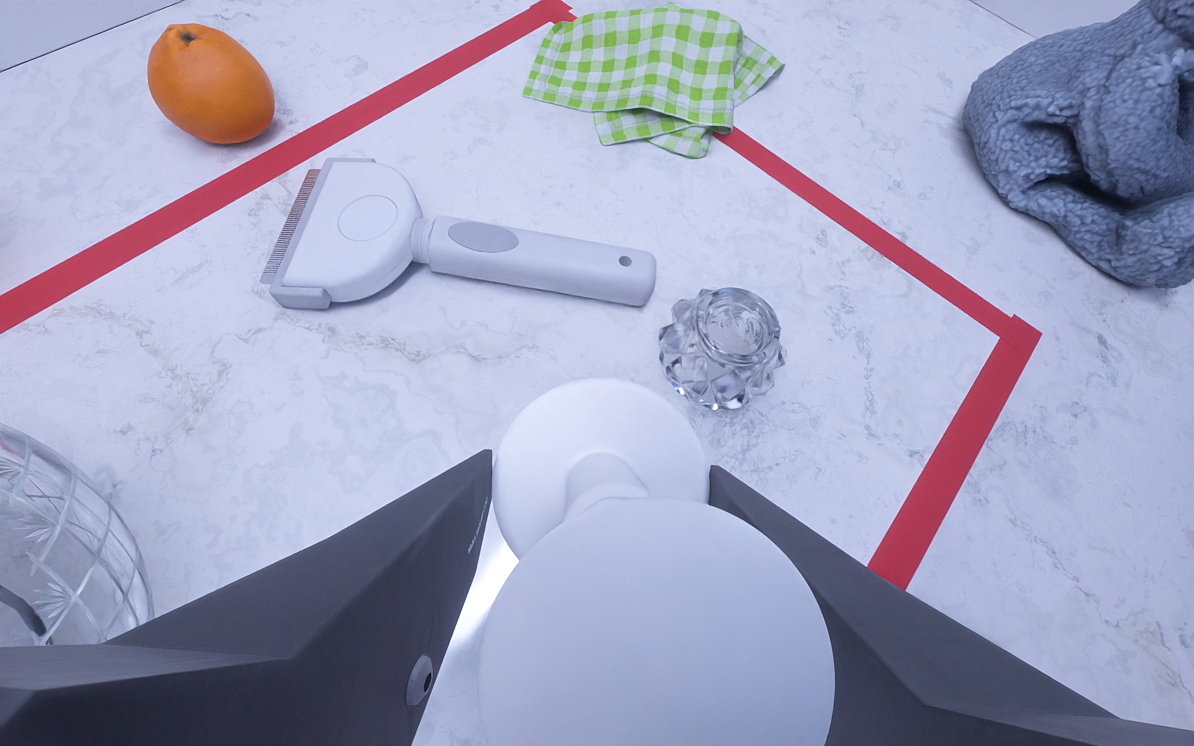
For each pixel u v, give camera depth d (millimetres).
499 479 98
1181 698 251
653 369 288
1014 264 356
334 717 53
